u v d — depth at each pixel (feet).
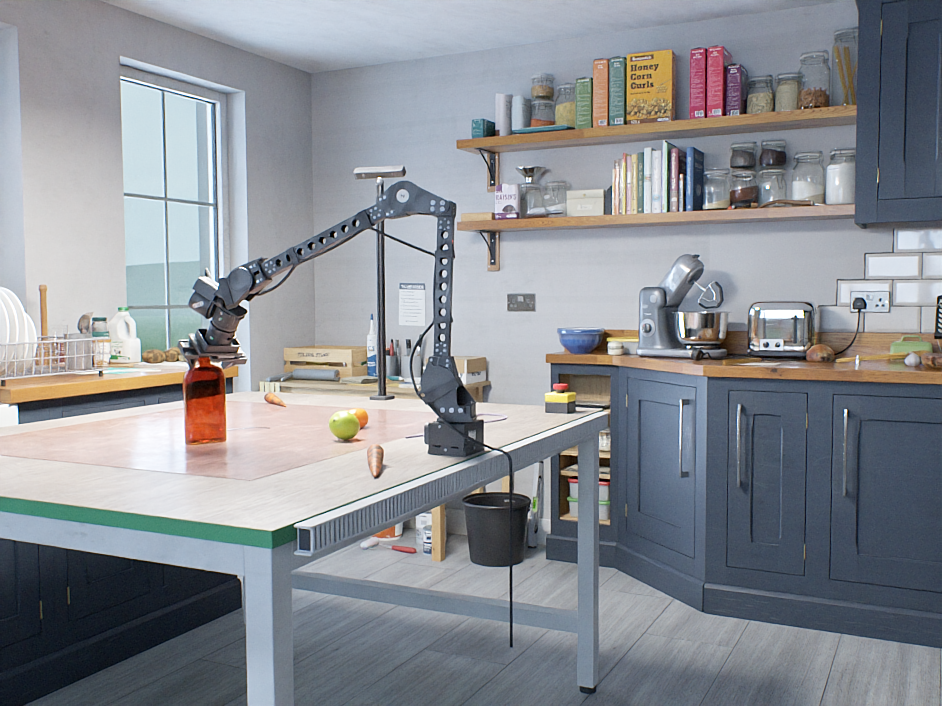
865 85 10.984
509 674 9.446
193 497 5.099
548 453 7.342
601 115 12.920
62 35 11.370
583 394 13.848
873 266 12.040
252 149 14.523
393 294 15.335
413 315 15.184
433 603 9.650
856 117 11.049
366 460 6.213
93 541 4.927
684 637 10.438
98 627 9.631
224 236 14.505
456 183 14.699
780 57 12.430
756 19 12.538
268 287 14.944
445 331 6.445
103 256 12.002
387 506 5.132
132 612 10.034
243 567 4.502
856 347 12.162
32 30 10.997
